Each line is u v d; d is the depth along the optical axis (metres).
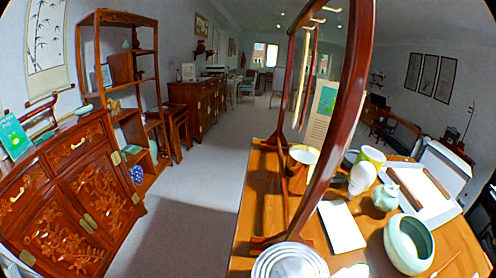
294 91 3.526
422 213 0.220
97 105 0.809
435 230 0.165
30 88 0.228
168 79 1.747
